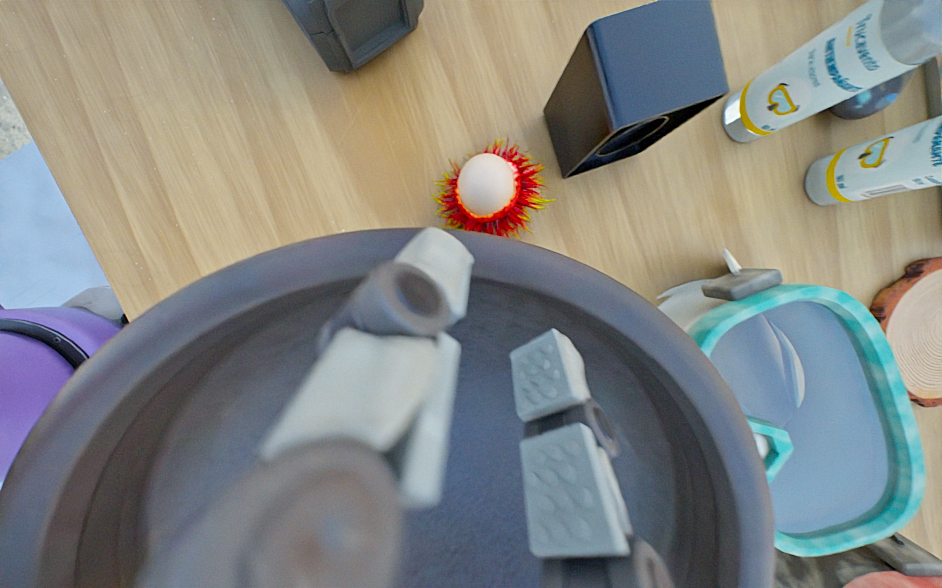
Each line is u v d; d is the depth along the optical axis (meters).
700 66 0.107
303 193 0.152
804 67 0.127
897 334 0.187
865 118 0.176
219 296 0.066
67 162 0.141
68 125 0.139
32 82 0.136
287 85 0.146
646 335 0.077
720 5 0.161
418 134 0.154
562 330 0.111
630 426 0.122
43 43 0.135
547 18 0.153
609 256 0.171
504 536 0.155
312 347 0.113
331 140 0.150
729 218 0.175
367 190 0.154
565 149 0.146
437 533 0.157
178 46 0.140
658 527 0.120
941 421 0.206
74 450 0.068
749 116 0.153
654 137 0.151
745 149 0.171
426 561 0.152
